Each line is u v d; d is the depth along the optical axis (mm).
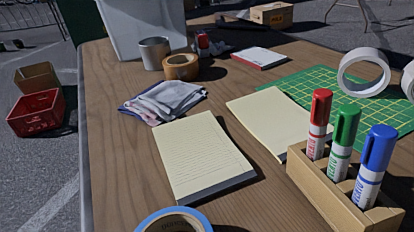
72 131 1936
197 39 825
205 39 824
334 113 515
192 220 314
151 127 548
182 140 485
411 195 348
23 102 2161
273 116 519
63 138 1871
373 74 637
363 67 674
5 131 2040
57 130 1970
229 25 1114
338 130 278
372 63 688
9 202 1415
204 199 373
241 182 387
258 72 719
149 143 502
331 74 655
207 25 1207
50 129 1984
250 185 389
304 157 351
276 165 417
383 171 252
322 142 334
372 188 264
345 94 569
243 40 967
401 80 509
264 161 428
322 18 3723
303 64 730
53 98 2247
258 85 655
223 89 657
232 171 403
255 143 468
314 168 333
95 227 357
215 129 503
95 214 375
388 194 352
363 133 456
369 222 265
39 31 5095
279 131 475
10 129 2058
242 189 384
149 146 494
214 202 370
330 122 492
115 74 820
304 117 502
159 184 410
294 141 446
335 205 299
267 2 5068
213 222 344
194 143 476
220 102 604
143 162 458
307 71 684
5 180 1565
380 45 2669
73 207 1331
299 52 807
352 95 556
